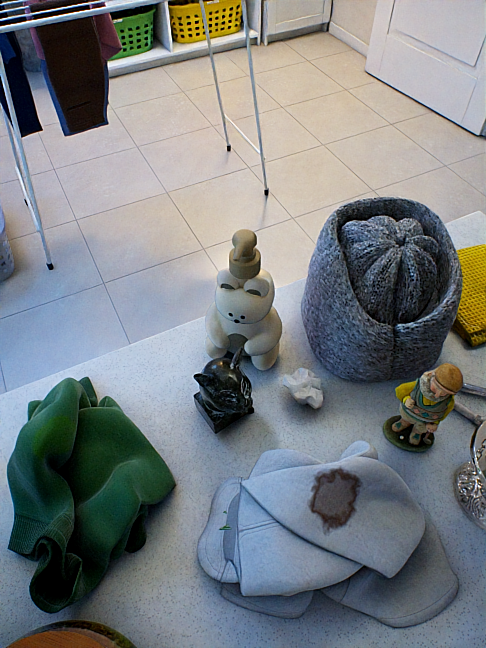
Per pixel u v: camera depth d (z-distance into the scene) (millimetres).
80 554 479
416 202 593
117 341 1779
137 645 447
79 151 2553
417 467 548
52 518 487
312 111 2774
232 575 457
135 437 540
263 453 515
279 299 706
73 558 451
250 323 569
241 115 2757
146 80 3034
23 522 497
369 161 2461
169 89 2958
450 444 564
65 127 1923
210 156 2508
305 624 455
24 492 500
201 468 550
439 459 553
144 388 617
